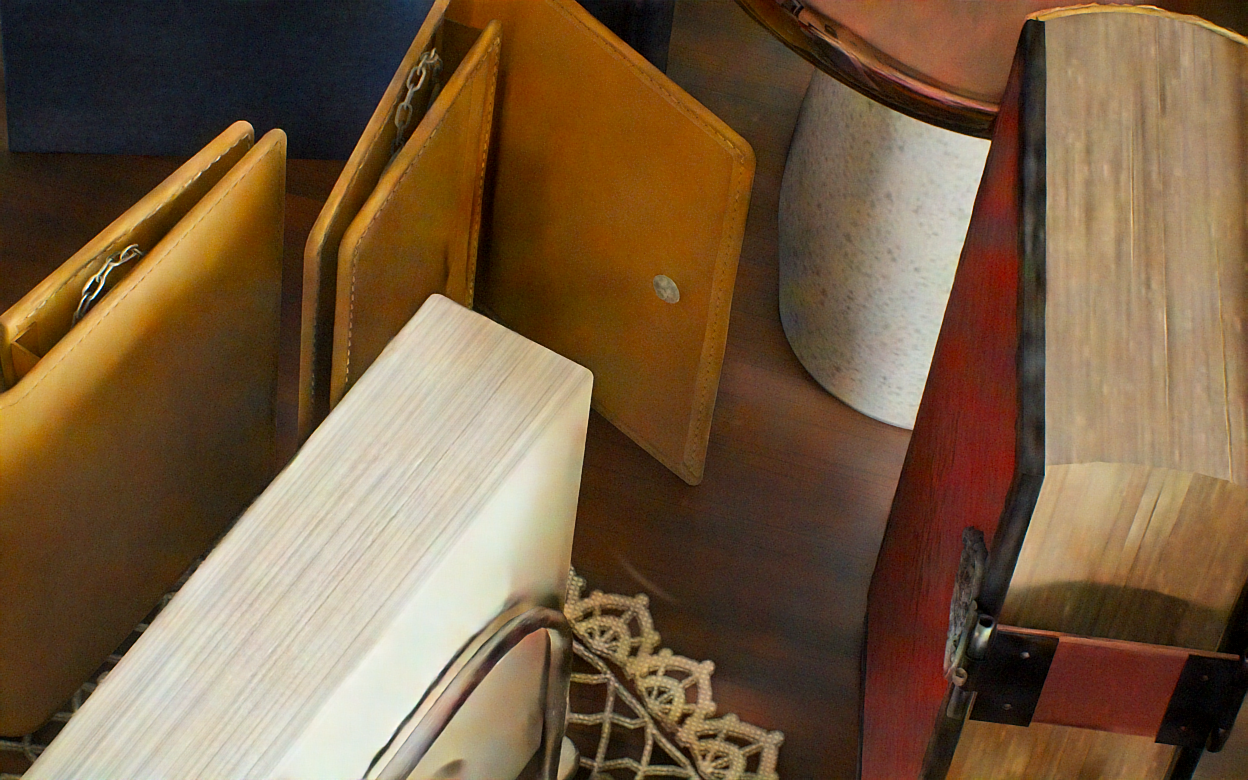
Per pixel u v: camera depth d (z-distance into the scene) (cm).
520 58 77.5
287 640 62.3
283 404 82.3
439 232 76.1
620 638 78.7
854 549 81.1
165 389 73.0
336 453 65.0
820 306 81.4
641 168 76.3
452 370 66.5
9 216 85.2
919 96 69.3
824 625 79.6
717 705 78.0
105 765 60.2
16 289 83.8
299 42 84.0
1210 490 59.5
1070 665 61.4
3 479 68.7
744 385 83.9
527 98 78.2
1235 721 78.9
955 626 63.2
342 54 84.4
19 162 86.4
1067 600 62.2
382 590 63.1
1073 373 60.3
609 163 77.2
